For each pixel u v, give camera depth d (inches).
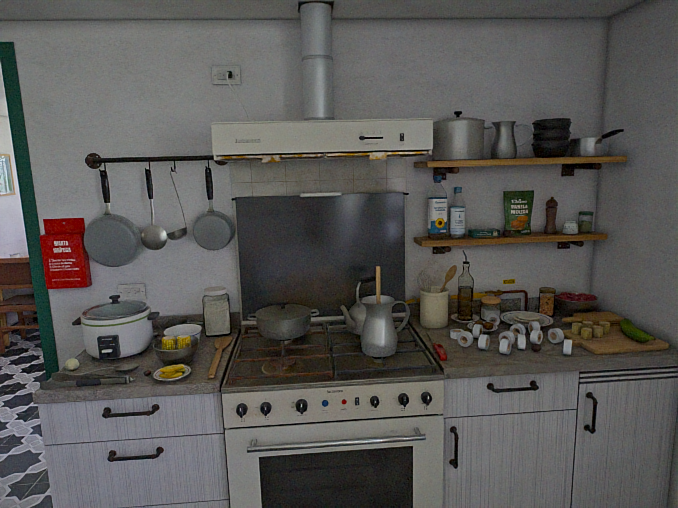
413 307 90.56
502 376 68.90
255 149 65.12
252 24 79.85
